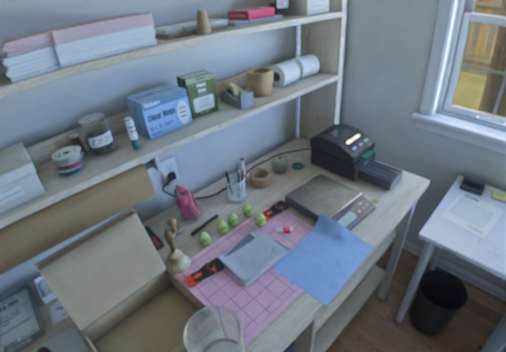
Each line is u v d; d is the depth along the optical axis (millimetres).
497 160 1430
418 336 1553
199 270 952
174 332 788
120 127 976
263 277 929
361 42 1718
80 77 869
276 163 1394
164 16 981
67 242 1020
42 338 770
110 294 779
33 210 668
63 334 781
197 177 1348
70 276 715
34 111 810
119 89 968
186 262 981
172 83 1097
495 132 1399
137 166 906
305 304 844
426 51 1476
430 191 1793
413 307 1600
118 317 804
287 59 1484
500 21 1224
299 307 837
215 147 1359
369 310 1723
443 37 1376
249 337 768
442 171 1684
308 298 860
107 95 947
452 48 1429
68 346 751
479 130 1426
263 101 1143
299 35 1482
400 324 1627
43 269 673
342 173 1346
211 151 1351
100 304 760
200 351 744
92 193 821
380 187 1285
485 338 1480
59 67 622
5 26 680
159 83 1061
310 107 1591
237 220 1116
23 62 570
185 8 1022
